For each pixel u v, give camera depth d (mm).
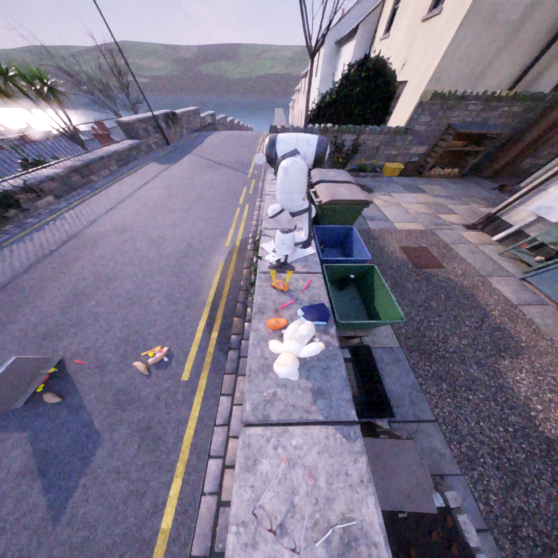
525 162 4717
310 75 2955
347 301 1335
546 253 2229
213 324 1689
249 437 530
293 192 546
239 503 446
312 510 440
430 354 1535
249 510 439
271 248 1135
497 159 4365
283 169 503
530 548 888
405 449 870
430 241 2695
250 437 530
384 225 2984
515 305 1907
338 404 590
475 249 2569
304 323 771
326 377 645
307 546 405
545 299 1967
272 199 1662
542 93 3467
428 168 4448
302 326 684
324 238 1659
